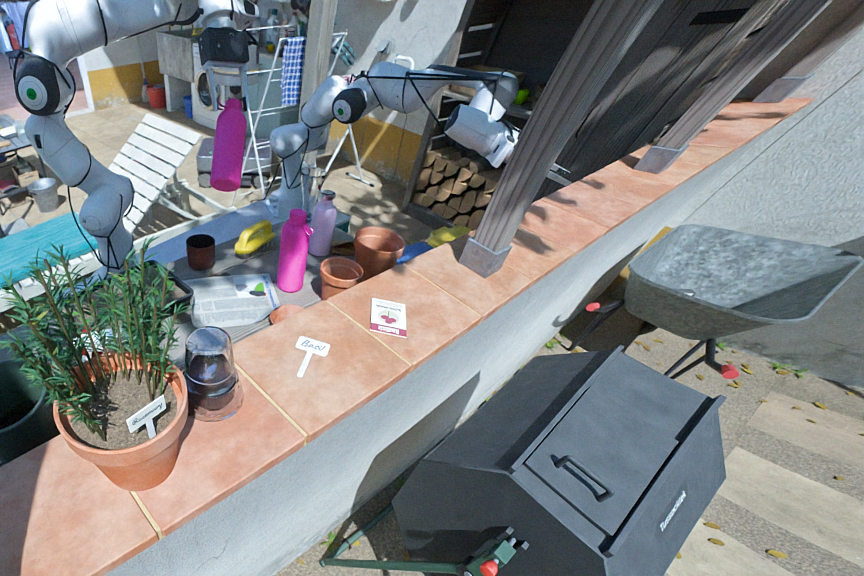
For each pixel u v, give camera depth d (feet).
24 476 2.010
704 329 5.566
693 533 5.060
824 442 5.986
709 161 4.714
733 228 6.736
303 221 3.114
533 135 2.320
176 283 3.497
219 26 2.514
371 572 4.897
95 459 1.566
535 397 2.876
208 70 2.642
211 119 14.240
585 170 6.771
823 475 5.633
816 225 6.245
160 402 1.539
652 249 6.236
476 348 3.600
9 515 1.881
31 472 2.025
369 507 5.424
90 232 3.560
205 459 2.077
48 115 3.056
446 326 2.695
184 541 2.299
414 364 2.483
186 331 3.316
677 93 5.700
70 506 1.917
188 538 2.304
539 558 2.302
